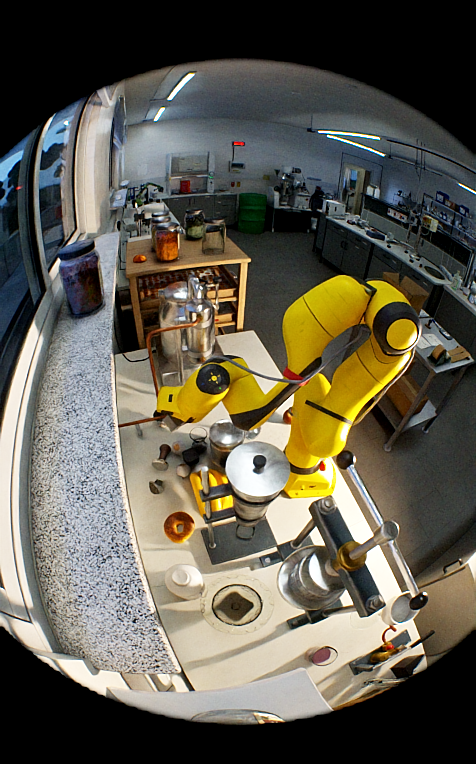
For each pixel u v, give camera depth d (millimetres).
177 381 1258
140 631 241
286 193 5525
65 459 402
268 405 669
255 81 1404
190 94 1957
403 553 1567
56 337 616
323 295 549
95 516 346
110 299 737
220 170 5386
